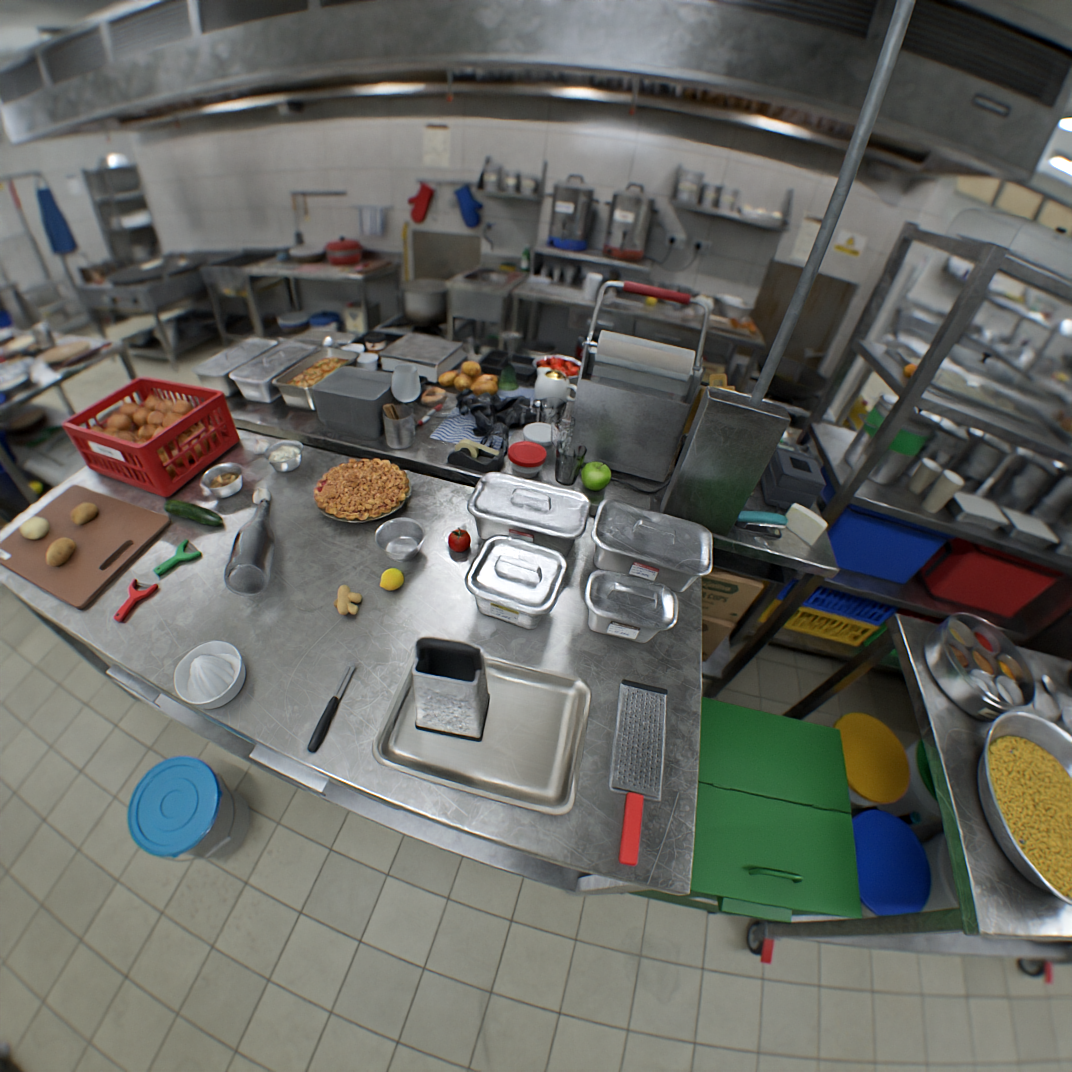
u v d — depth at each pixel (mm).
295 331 3515
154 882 997
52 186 3334
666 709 727
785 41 1126
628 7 1196
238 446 1193
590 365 1148
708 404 862
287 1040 786
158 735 1321
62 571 792
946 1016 808
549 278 2894
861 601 1640
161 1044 712
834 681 1114
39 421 2326
